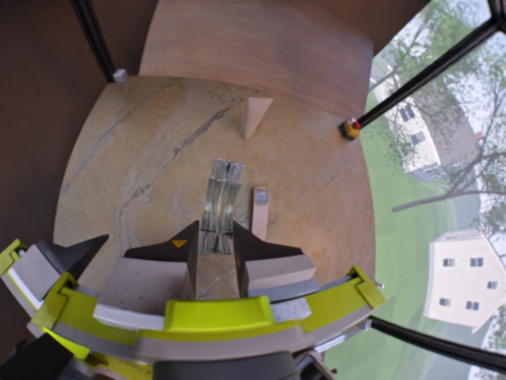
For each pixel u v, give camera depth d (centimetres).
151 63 62.3
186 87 43.7
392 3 36.2
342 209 48.2
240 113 46.3
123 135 34.2
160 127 38.0
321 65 81.0
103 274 24.4
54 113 45.9
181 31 57.7
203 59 68.8
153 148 36.1
